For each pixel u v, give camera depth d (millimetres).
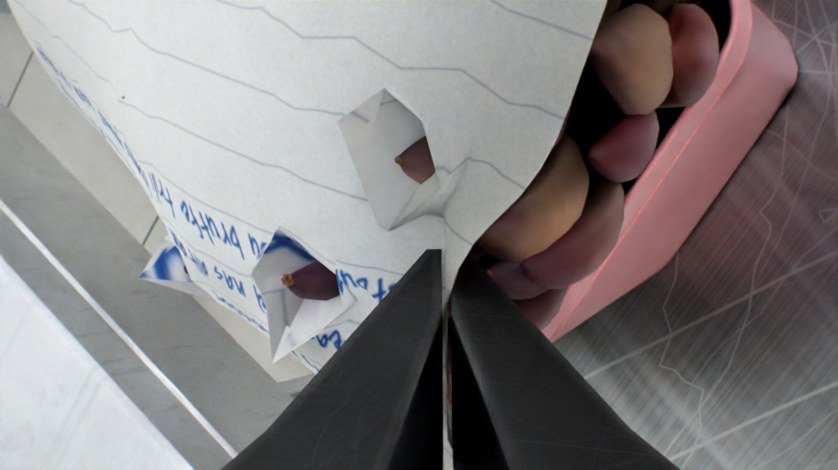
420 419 102
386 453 88
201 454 278
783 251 214
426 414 105
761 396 217
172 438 277
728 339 220
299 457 88
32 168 349
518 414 93
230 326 1460
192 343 318
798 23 210
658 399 227
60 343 290
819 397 212
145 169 159
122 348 296
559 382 98
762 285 216
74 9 173
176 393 297
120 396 281
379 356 102
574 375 99
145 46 151
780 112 213
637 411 230
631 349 229
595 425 92
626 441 89
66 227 333
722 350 220
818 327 211
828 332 210
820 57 208
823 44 208
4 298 299
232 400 306
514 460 87
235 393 309
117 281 323
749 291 217
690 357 224
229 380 312
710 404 222
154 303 324
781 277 214
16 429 299
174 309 327
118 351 294
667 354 226
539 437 90
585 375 235
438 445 115
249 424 301
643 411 229
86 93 185
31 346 295
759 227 216
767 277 215
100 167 1557
